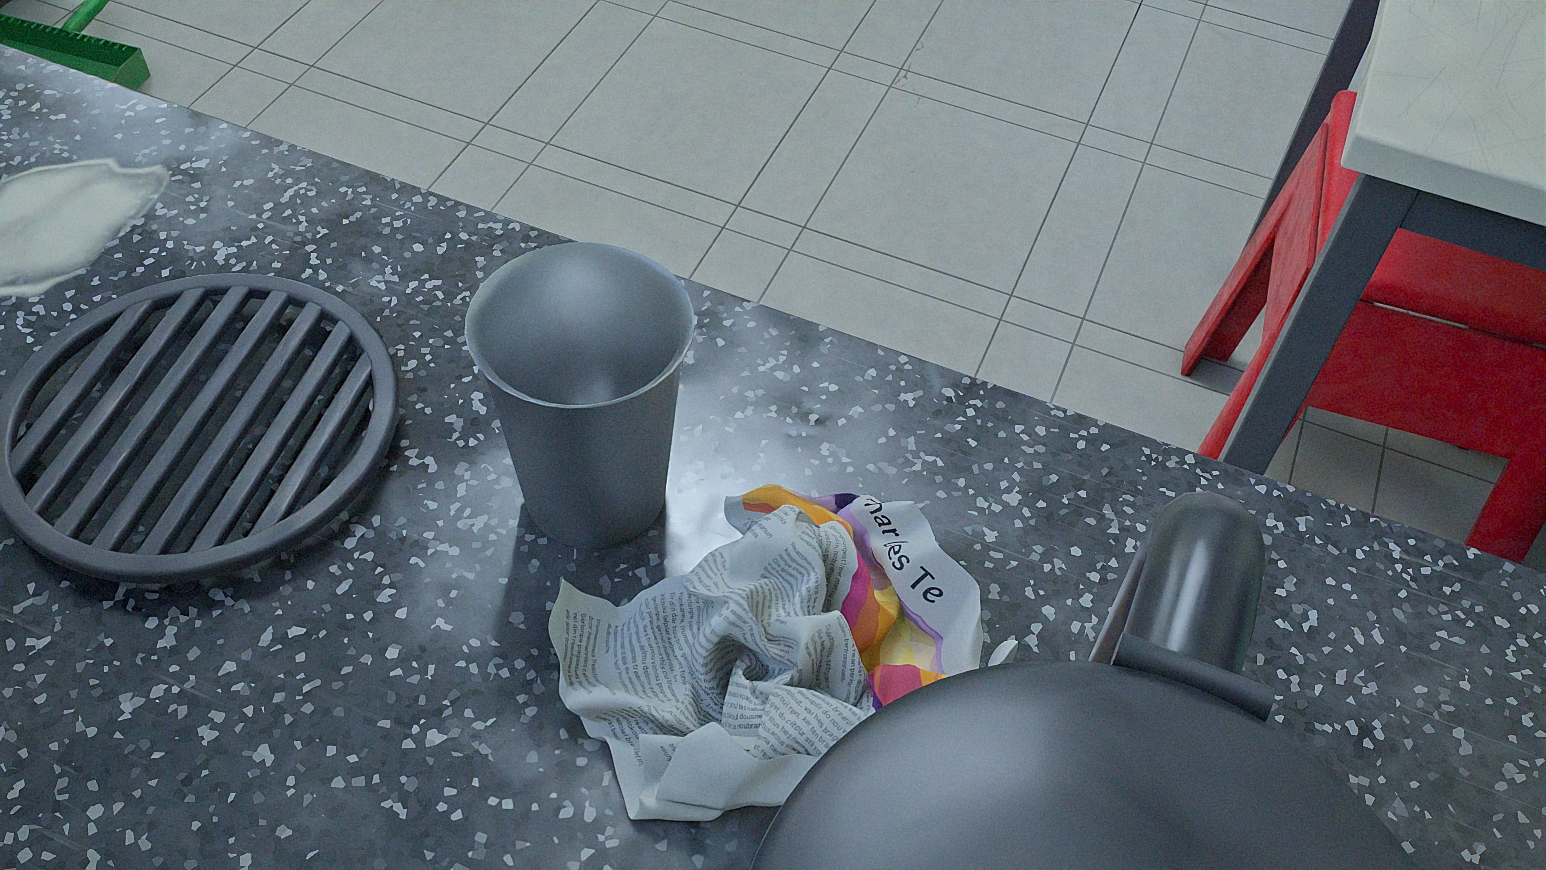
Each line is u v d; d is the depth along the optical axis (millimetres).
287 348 547
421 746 460
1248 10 2279
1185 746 232
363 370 542
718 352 579
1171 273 1870
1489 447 1323
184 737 457
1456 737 484
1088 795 223
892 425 559
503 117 2000
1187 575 271
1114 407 1712
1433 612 516
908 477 543
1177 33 2226
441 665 479
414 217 620
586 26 2150
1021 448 555
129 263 593
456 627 489
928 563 479
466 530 516
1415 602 519
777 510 471
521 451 472
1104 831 219
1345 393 1329
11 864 428
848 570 474
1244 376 1405
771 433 553
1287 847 220
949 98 2086
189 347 544
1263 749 234
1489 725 487
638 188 1919
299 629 485
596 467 467
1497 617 516
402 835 440
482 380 562
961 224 1909
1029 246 1888
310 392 534
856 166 1974
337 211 620
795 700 430
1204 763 230
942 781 225
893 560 487
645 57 2108
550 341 502
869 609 475
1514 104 887
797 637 449
